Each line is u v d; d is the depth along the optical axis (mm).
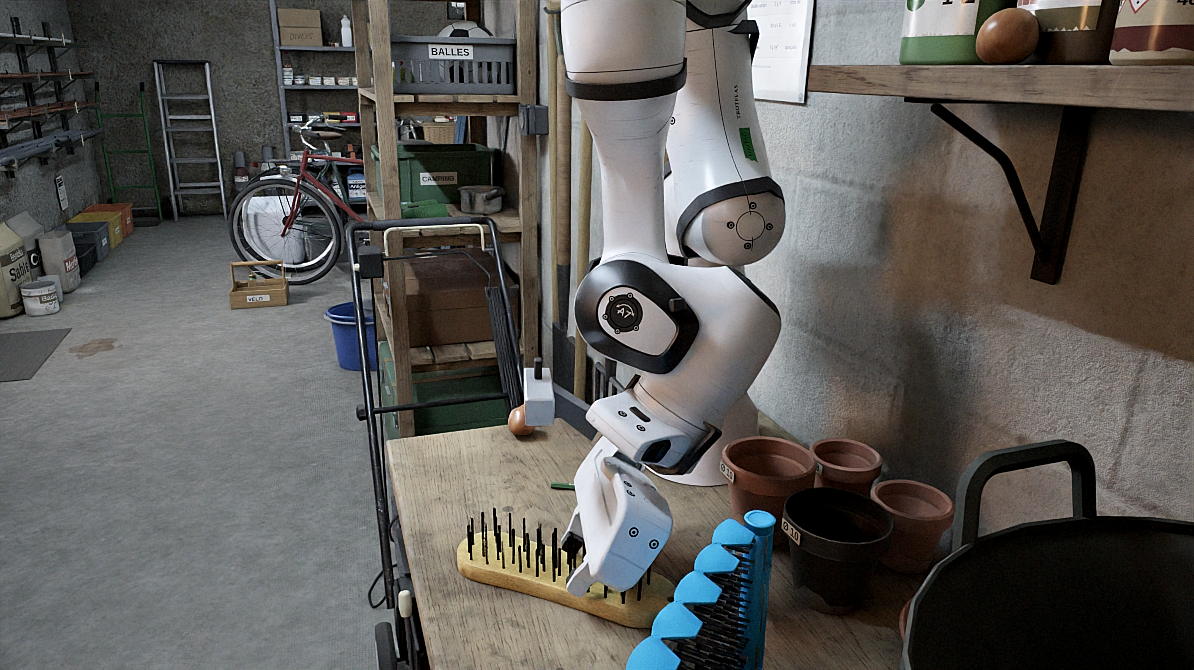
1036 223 710
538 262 2376
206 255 5750
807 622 731
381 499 1812
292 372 3594
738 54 829
